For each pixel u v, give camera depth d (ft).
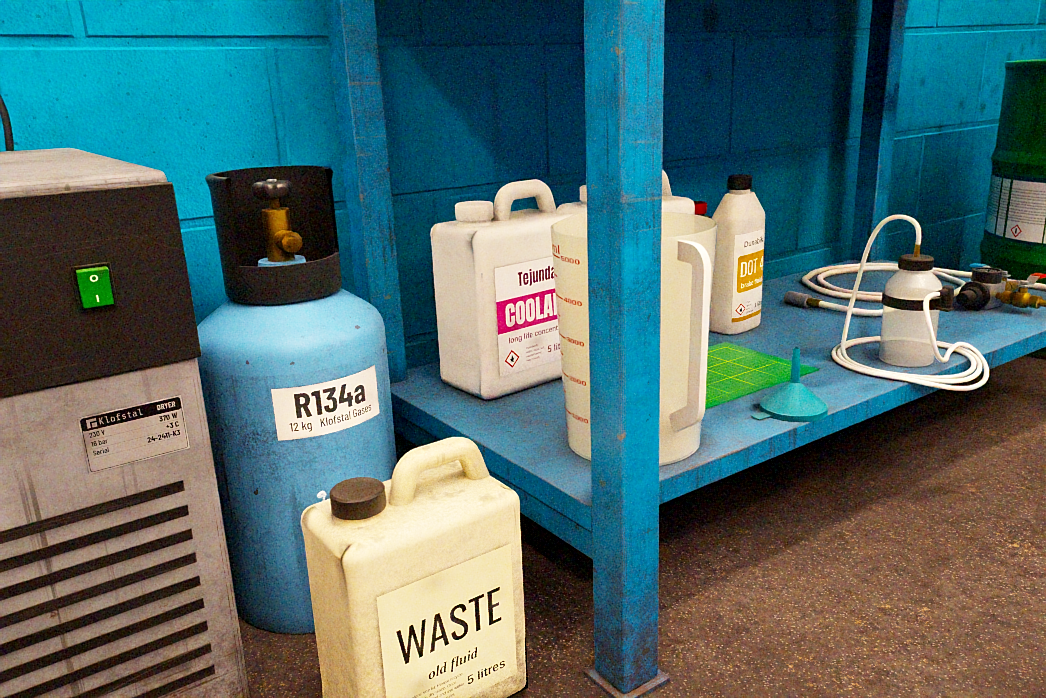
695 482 3.183
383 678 2.619
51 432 2.296
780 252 6.151
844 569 3.667
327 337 3.105
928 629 3.271
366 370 3.241
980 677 3.016
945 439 4.873
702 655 3.166
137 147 3.585
